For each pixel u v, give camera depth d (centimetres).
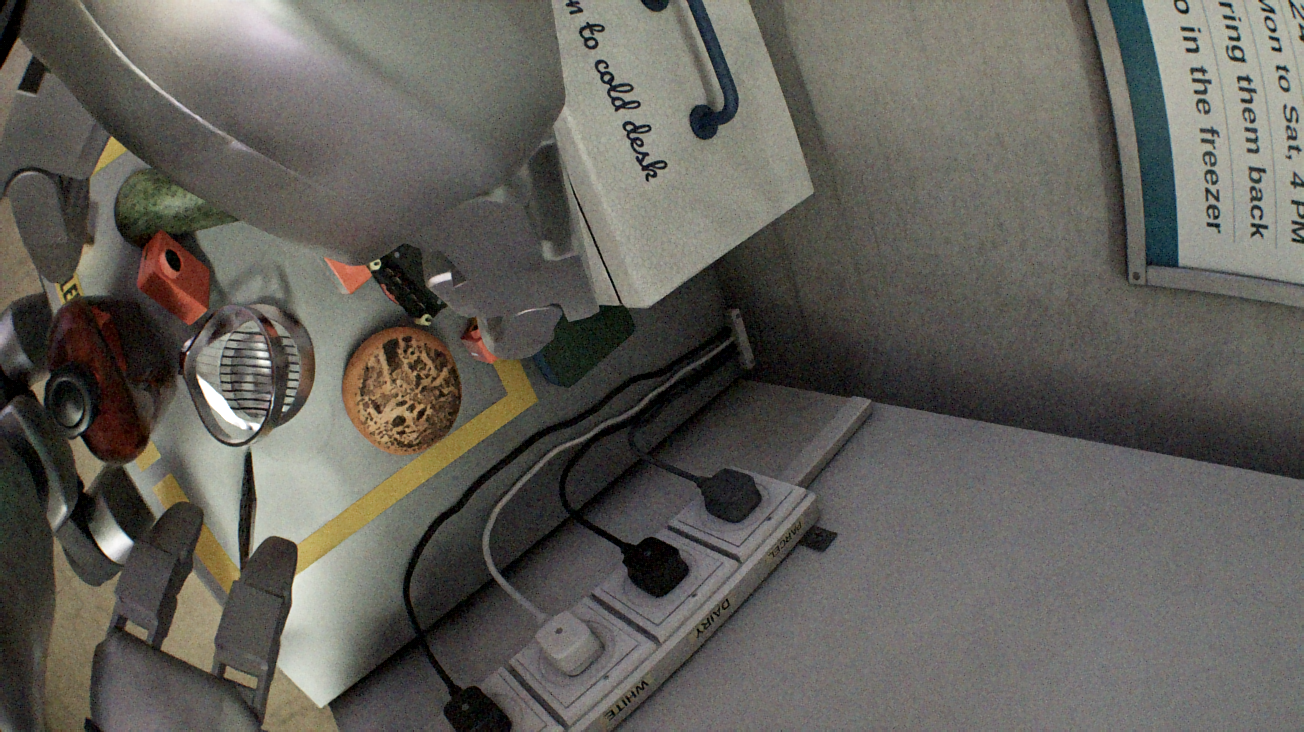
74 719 61.9
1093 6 27.3
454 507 49.9
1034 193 41.0
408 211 6.1
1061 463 42.3
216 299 34.9
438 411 43.5
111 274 28.3
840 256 60.3
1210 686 19.3
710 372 68.4
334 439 42.6
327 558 42.6
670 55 37.4
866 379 66.7
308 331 40.3
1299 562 19.8
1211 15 19.8
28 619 14.7
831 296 64.2
